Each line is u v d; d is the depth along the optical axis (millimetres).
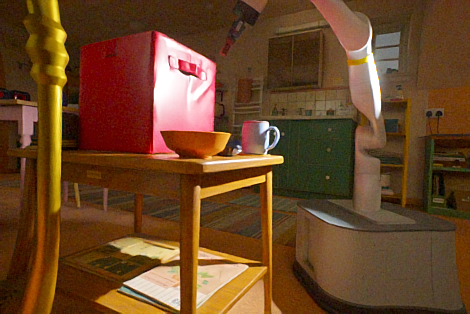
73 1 3358
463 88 2543
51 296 383
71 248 1340
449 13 2180
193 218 484
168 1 3105
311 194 2796
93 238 1486
